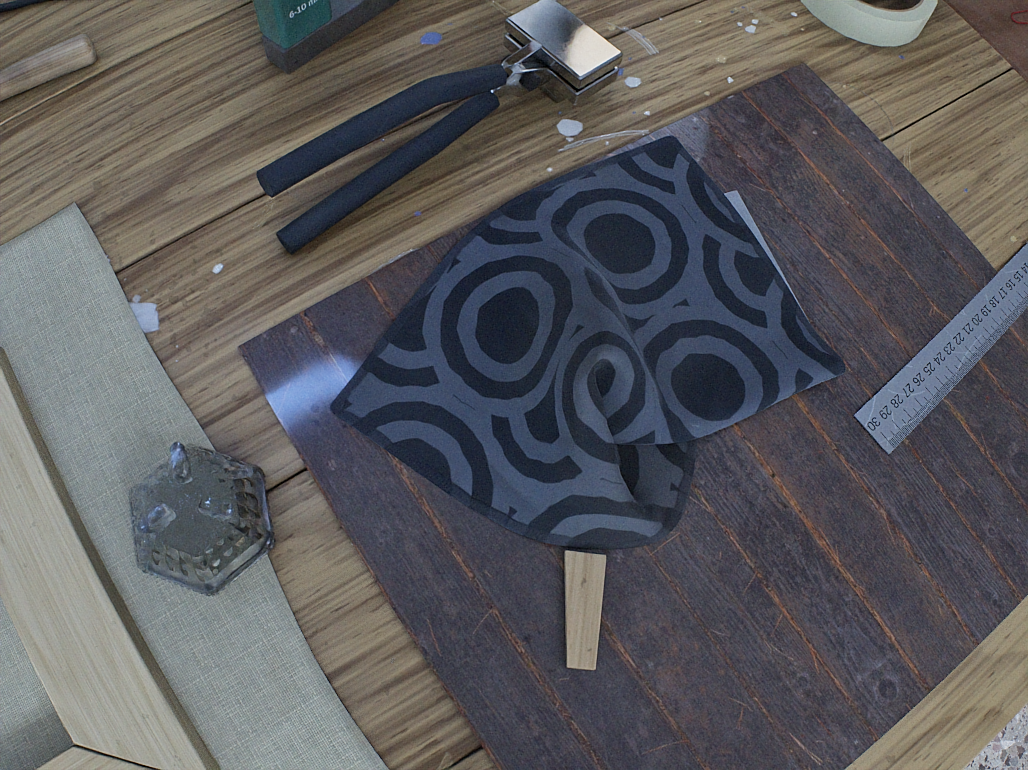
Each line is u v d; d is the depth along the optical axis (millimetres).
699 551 362
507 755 324
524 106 453
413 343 390
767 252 423
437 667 337
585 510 348
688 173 438
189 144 431
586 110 454
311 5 420
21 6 468
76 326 384
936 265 430
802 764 328
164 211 414
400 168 414
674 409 374
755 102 465
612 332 349
